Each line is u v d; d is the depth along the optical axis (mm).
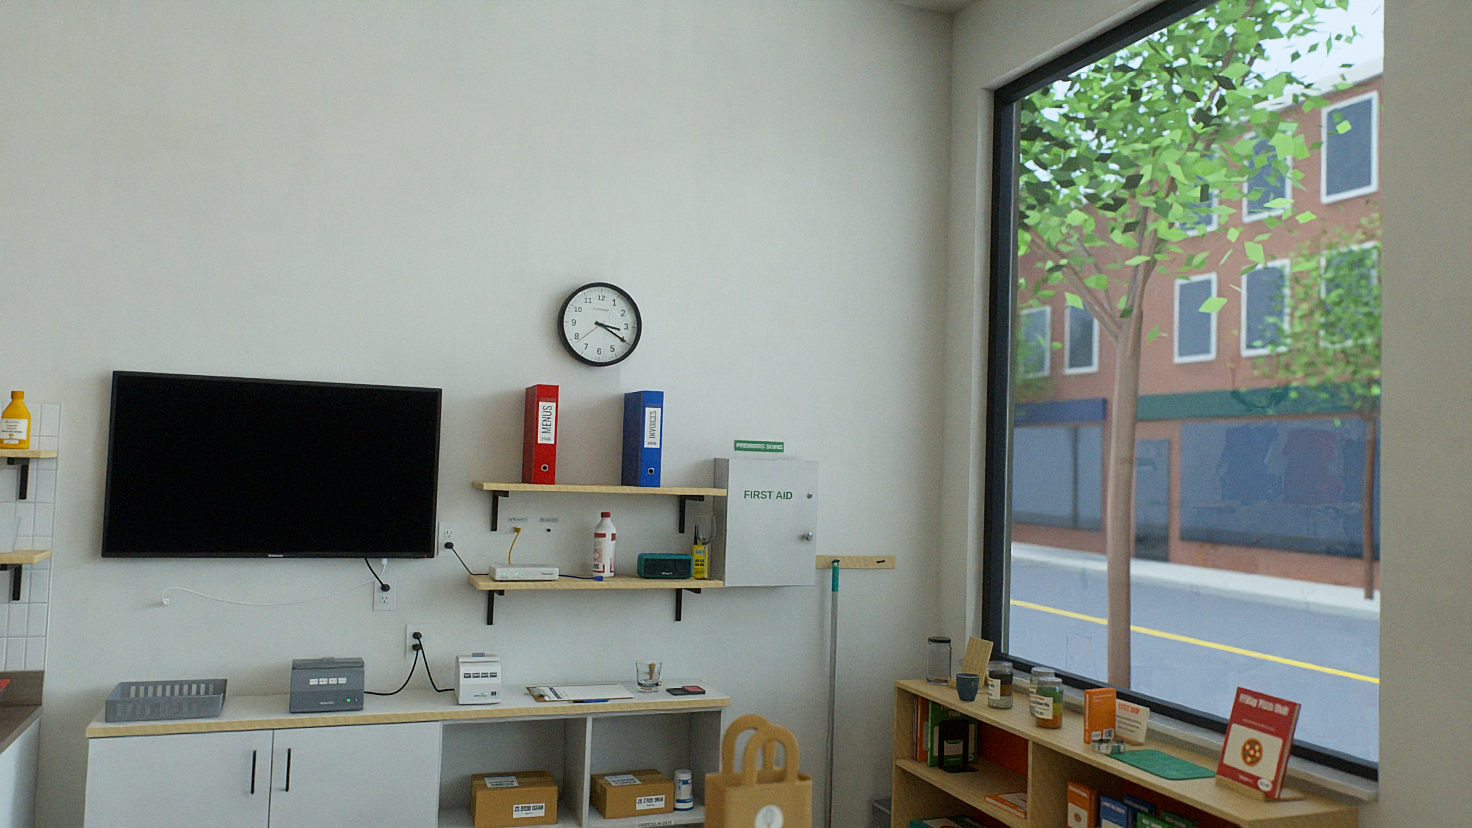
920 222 4443
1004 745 3936
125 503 3347
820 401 4257
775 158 4223
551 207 3905
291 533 3511
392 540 3620
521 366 3848
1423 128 2562
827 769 4166
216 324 3506
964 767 3905
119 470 3344
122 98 3431
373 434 3610
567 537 3887
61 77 3374
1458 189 2476
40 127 3349
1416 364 2549
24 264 3322
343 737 3284
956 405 4363
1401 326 2589
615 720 3917
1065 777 3291
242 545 3459
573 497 3899
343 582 3616
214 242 3511
